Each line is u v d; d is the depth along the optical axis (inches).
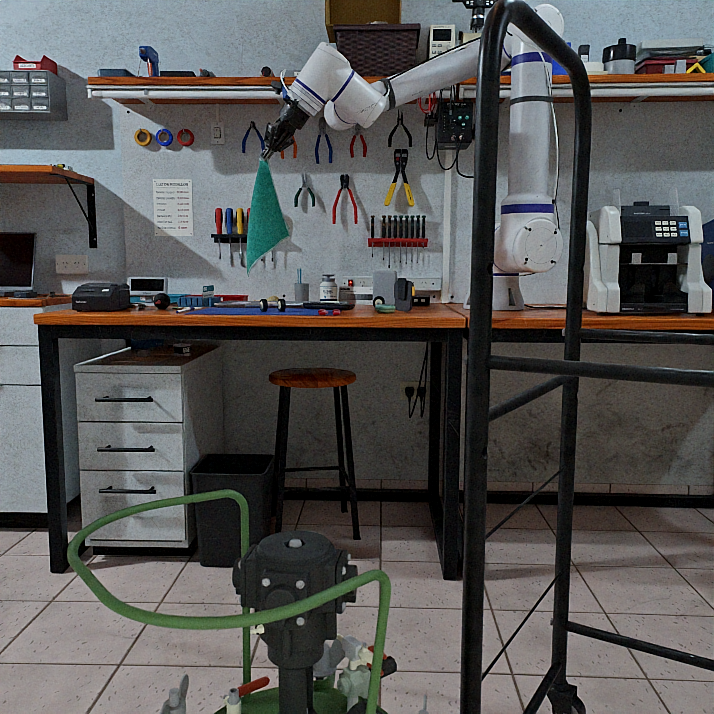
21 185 107.00
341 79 74.25
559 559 54.74
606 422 108.51
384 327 77.80
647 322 76.54
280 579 29.04
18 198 107.27
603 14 100.84
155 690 60.71
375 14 98.36
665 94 91.59
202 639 68.85
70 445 99.15
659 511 105.52
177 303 97.23
